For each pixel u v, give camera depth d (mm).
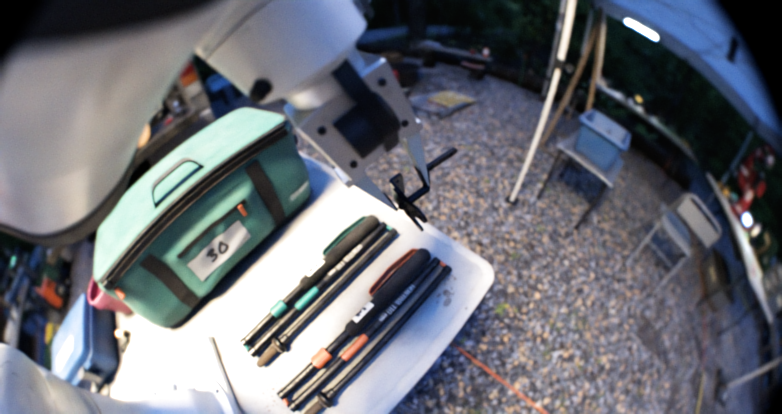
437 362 1008
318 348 374
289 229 524
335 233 507
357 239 465
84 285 1411
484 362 985
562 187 1622
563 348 944
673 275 1012
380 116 137
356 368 334
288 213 517
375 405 319
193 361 342
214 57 74
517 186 1407
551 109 2635
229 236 395
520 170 1739
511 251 1299
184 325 401
